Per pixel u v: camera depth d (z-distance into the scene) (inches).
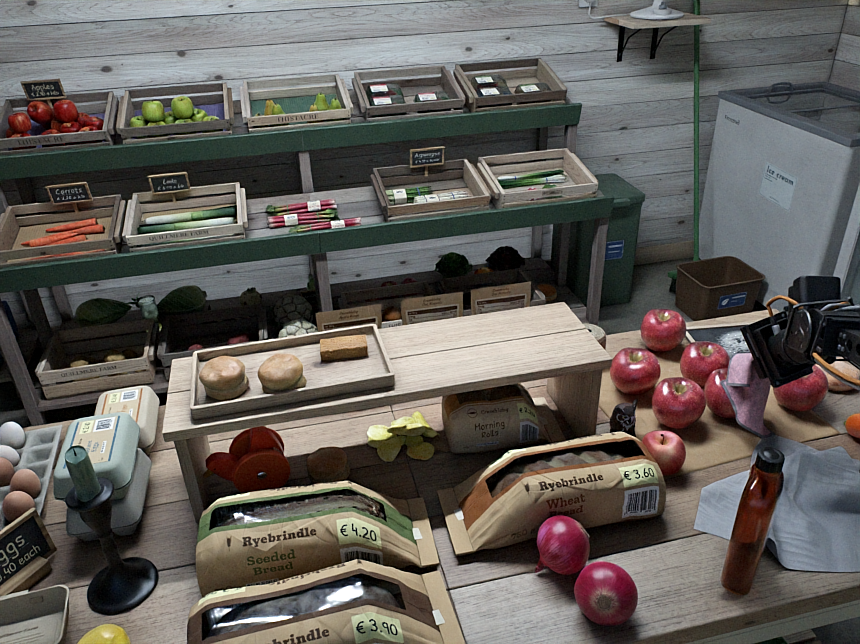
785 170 115.61
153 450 49.80
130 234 90.83
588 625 36.74
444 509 43.29
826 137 106.14
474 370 43.96
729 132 128.18
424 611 36.24
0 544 38.88
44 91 100.67
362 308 51.53
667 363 57.20
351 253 129.41
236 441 45.60
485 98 105.83
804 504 43.01
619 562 40.18
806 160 110.77
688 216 142.82
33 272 89.26
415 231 99.03
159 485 46.72
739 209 128.54
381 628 33.36
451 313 53.39
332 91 111.57
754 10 125.02
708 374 52.21
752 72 130.73
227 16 106.04
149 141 98.13
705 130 134.27
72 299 121.36
